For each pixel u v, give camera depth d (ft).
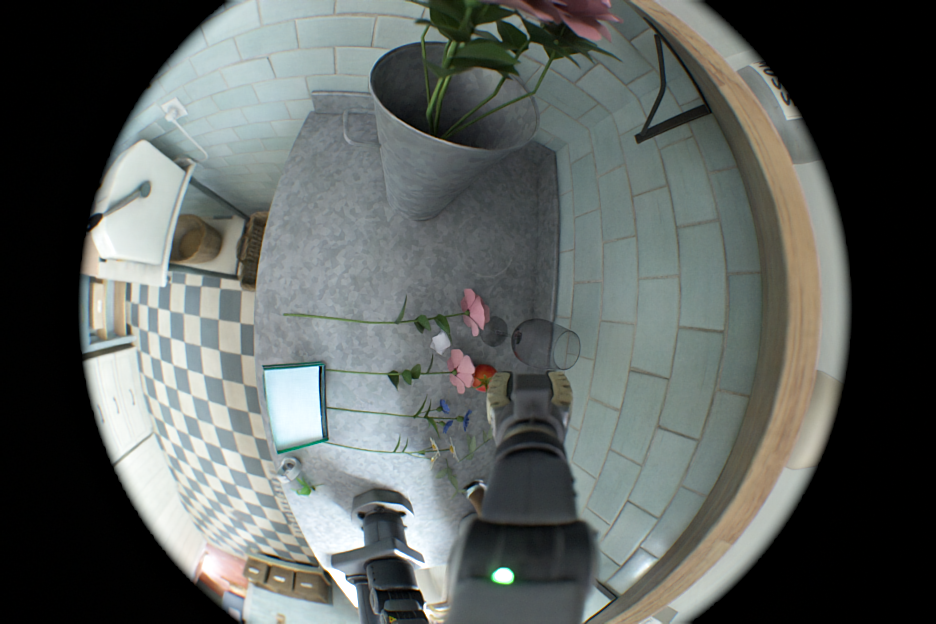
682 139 0.594
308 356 1.197
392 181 0.939
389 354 1.390
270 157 1.529
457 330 1.552
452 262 1.525
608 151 1.103
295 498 1.076
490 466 1.696
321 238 1.208
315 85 0.843
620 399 1.004
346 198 1.249
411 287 1.431
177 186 0.787
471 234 1.568
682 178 0.664
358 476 1.296
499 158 0.695
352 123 1.202
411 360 1.443
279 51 0.419
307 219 1.163
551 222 1.613
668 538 0.390
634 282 1.008
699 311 0.647
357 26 0.468
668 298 0.810
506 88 0.674
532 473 0.274
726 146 0.364
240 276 2.404
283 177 1.063
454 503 1.585
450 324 1.533
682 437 0.602
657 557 0.364
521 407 0.403
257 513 2.656
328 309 1.244
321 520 1.138
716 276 0.564
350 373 1.299
